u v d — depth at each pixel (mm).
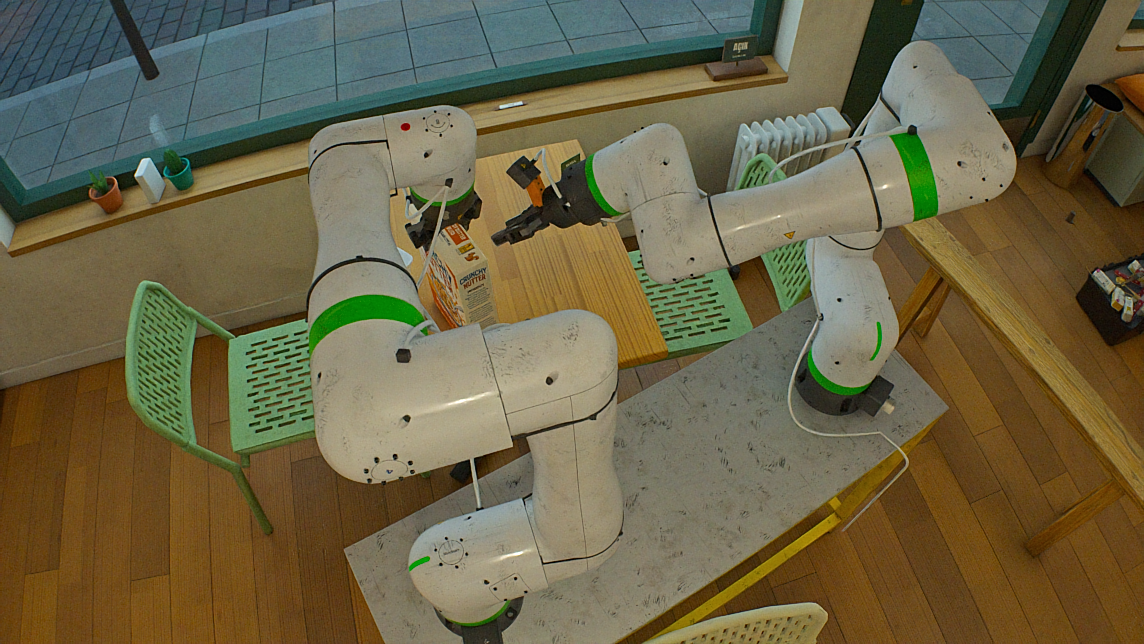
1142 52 2503
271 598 1803
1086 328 2320
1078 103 2523
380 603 1082
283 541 1905
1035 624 1702
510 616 1073
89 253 1888
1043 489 1952
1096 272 2271
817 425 1269
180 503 1963
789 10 2018
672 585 1100
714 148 2346
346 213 755
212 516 1943
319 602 1802
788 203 881
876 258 2523
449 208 1009
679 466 1227
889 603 1778
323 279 677
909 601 1778
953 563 1834
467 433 591
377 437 570
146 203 1833
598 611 1077
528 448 2087
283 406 1671
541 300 1479
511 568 890
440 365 589
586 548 875
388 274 684
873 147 844
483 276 1177
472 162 939
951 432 2088
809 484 1200
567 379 610
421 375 584
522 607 1082
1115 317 2194
